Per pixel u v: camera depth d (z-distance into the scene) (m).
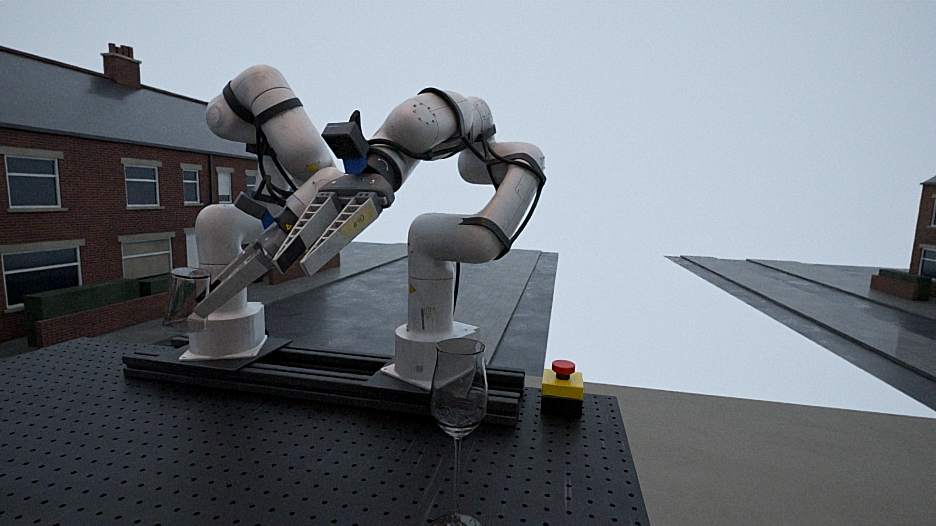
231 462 0.598
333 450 0.634
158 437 0.651
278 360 0.921
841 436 2.145
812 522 1.550
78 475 0.559
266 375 0.794
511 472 0.596
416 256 0.753
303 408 0.756
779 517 1.570
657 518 1.549
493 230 0.692
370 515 0.508
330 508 0.517
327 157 0.799
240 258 0.748
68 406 0.733
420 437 0.676
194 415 0.718
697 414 2.329
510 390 0.824
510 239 0.724
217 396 0.787
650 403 2.440
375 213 0.564
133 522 0.484
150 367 0.851
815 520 1.560
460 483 0.570
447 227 0.718
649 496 1.664
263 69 0.755
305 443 0.649
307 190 0.727
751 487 1.735
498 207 0.713
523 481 0.578
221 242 0.827
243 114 0.778
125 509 0.503
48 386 0.803
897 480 1.805
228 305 0.849
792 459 1.937
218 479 0.561
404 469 0.595
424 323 0.760
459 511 0.519
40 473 0.560
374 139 0.611
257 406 0.756
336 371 0.890
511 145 0.818
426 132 0.622
